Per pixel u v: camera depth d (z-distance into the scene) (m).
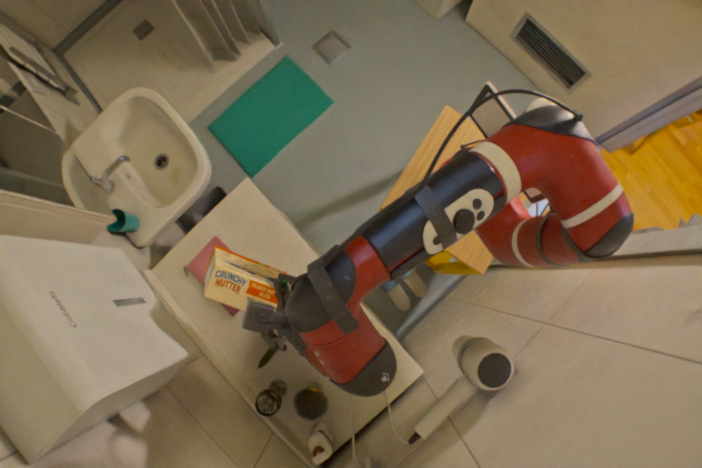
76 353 0.476
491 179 0.494
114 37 2.149
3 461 0.417
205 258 1.212
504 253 0.893
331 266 0.473
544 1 1.624
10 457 0.426
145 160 1.415
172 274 1.214
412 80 2.160
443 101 2.149
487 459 0.608
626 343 0.564
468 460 0.648
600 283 0.794
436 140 1.301
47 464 0.457
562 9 1.580
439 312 1.788
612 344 0.593
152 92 1.301
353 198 2.098
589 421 0.494
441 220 0.477
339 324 0.469
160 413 0.749
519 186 0.518
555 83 2.001
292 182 2.104
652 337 0.522
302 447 1.150
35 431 0.439
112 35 2.150
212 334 1.198
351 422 1.137
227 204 1.235
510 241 0.851
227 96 2.148
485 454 0.625
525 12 1.766
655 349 0.497
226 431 0.906
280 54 2.172
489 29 2.082
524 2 1.723
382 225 0.483
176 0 1.561
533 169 0.515
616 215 0.505
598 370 0.570
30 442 0.438
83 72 2.120
